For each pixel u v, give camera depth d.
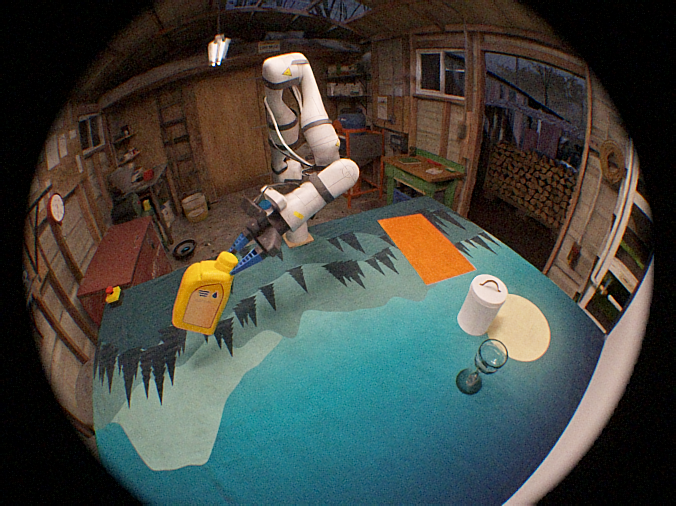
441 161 2.223
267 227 0.511
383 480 0.351
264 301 0.777
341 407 0.503
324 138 0.511
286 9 1.616
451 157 2.218
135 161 2.654
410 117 2.377
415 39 1.779
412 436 0.430
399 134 2.780
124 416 0.388
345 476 0.365
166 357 0.586
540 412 0.385
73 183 1.053
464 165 2.081
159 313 0.723
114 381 0.471
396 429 0.449
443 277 0.828
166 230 2.610
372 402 0.509
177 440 0.388
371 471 0.372
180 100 2.499
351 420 0.476
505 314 0.672
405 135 2.617
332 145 0.519
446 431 0.425
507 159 2.842
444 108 1.924
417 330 0.666
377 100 2.729
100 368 0.489
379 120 2.868
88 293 0.997
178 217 3.362
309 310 0.745
